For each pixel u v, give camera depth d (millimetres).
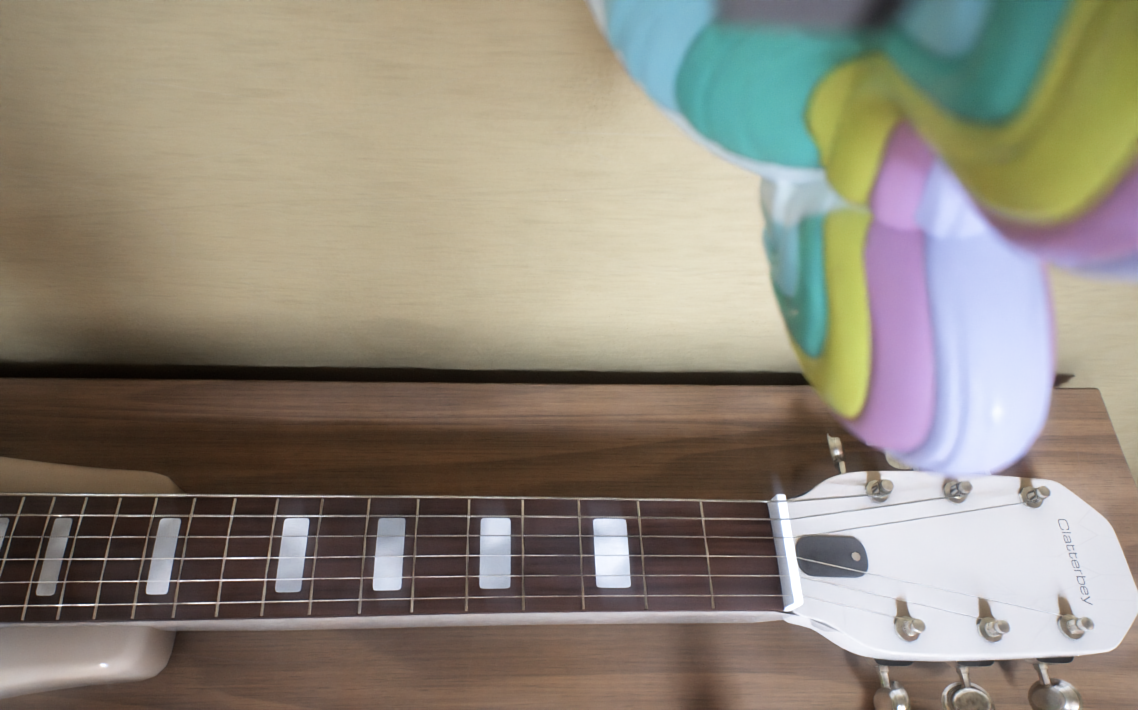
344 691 359
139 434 408
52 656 322
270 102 270
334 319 400
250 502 339
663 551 338
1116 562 361
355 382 428
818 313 81
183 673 359
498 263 356
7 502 333
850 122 66
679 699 365
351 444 411
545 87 265
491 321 403
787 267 86
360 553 331
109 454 402
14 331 406
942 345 67
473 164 298
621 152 294
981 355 66
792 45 61
